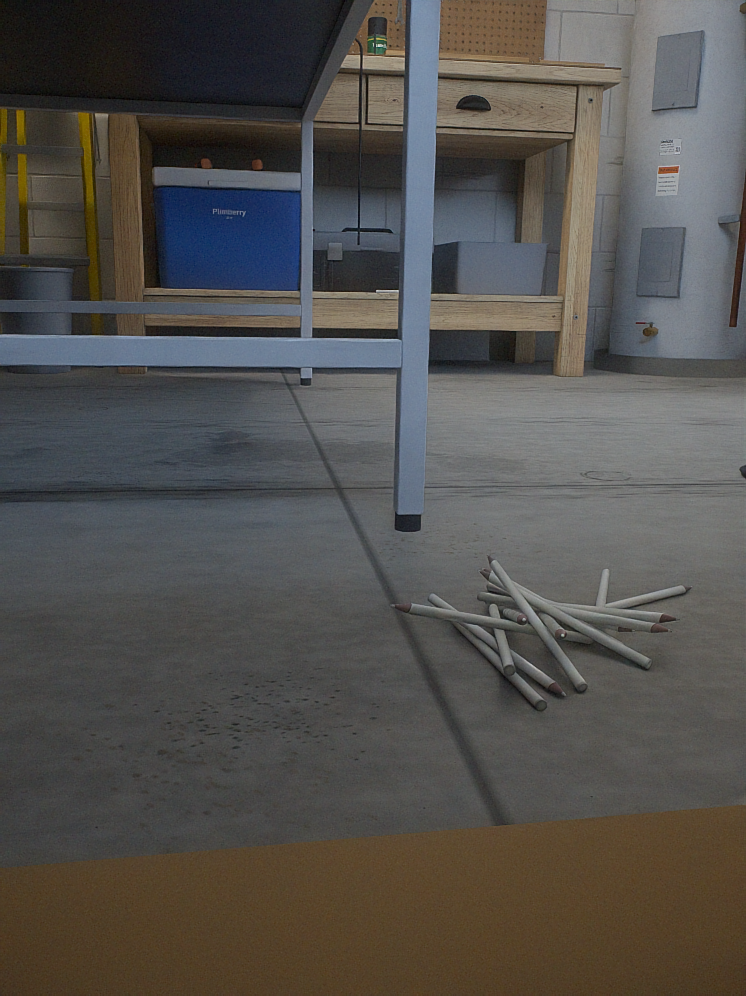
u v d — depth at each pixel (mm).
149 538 1000
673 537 1047
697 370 2955
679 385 2713
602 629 760
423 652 705
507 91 2686
